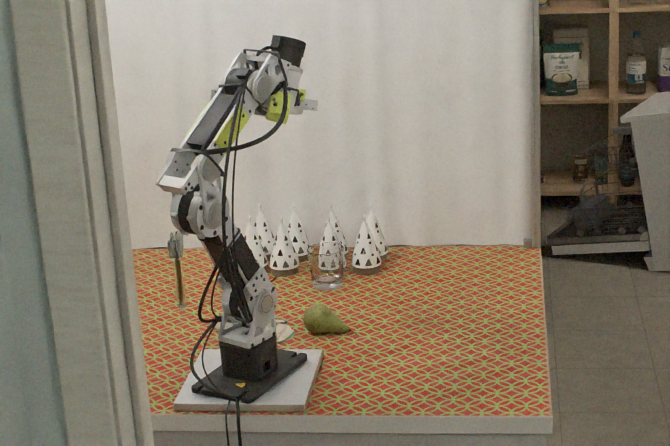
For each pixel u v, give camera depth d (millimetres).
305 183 3075
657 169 4725
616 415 3774
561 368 4101
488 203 3040
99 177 1431
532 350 2490
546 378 2370
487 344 2529
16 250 1438
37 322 1464
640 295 4641
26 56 1352
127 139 3095
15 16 1340
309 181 3074
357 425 2274
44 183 1396
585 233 5079
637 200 5686
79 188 1393
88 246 1414
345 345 2561
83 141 1387
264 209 3116
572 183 5637
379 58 2962
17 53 1353
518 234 3056
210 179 2181
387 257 3030
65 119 1370
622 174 5542
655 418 3741
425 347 2531
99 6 1401
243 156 3073
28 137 1381
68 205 1401
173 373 2477
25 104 1370
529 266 2924
